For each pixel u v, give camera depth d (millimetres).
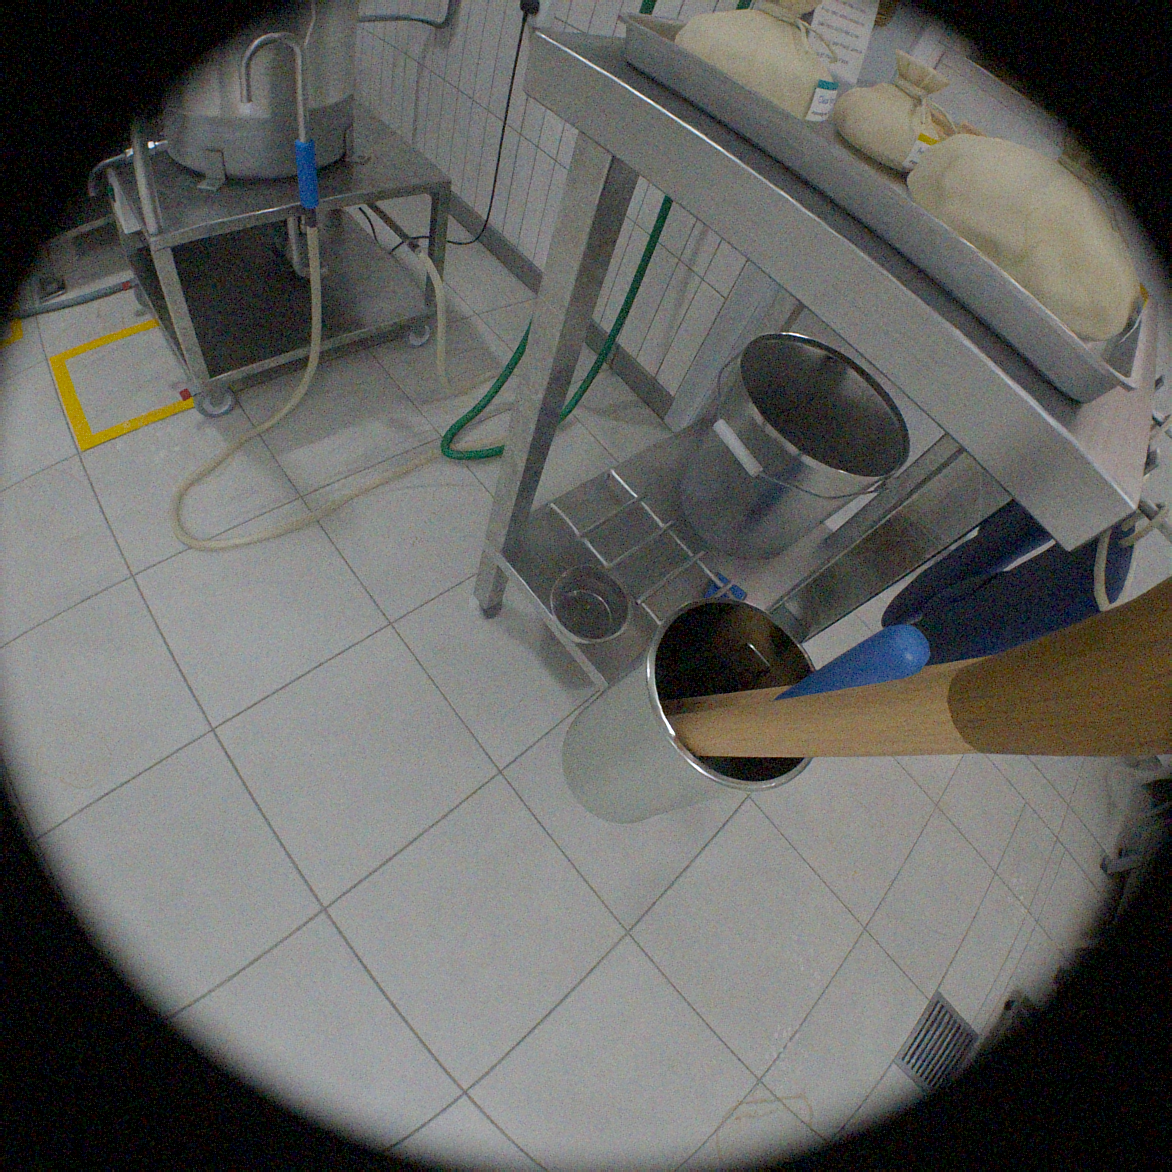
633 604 795
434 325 1294
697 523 888
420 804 781
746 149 271
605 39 324
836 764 1001
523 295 1447
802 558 936
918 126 310
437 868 744
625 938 762
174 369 1030
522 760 854
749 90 254
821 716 201
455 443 1132
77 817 631
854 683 252
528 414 557
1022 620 276
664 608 806
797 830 916
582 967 728
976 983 847
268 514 938
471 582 983
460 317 1334
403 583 946
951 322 231
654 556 850
